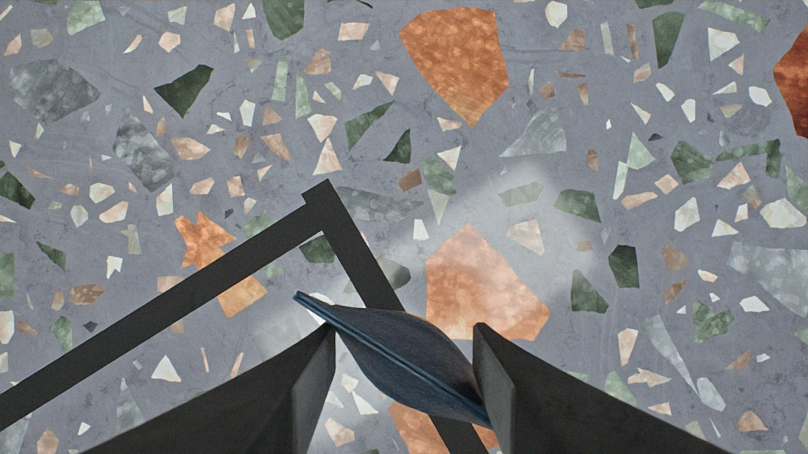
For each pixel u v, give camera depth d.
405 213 0.400
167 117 0.415
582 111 0.399
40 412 0.402
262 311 0.399
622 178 0.394
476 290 0.393
